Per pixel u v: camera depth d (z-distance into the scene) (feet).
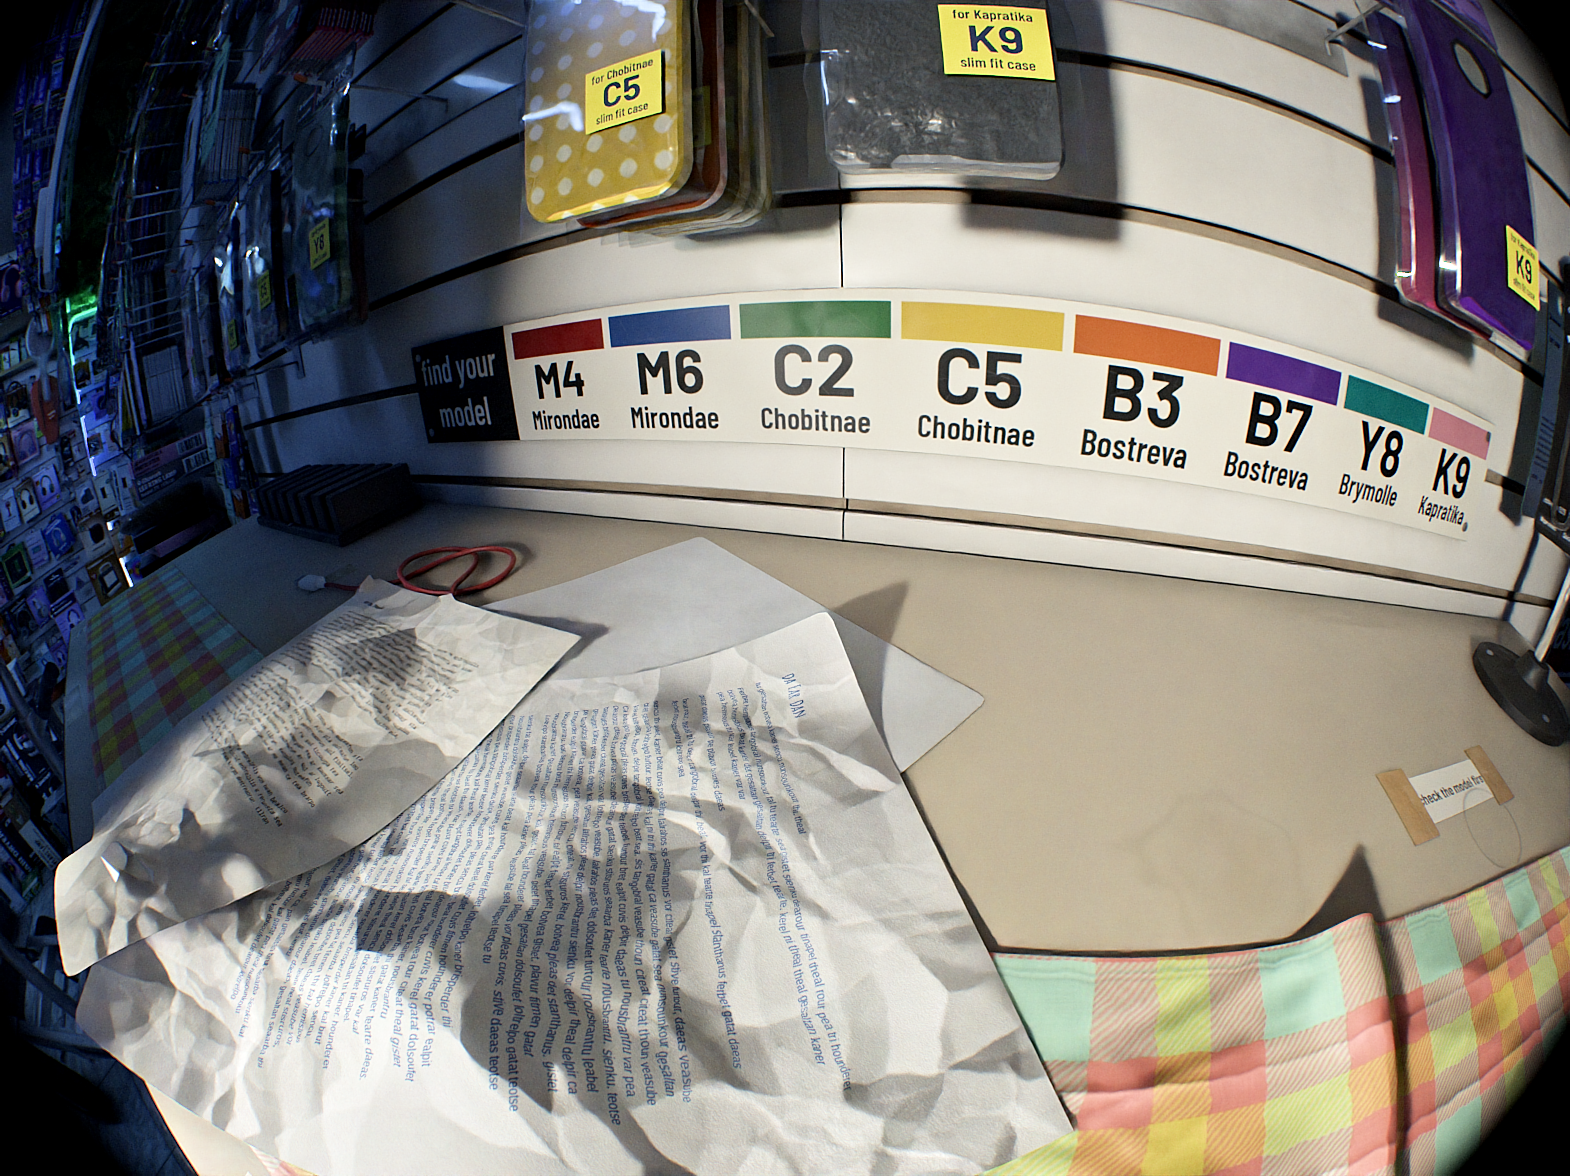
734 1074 0.265
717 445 1.180
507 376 1.247
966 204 0.800
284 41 0.493
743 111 0.642
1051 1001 0.306
